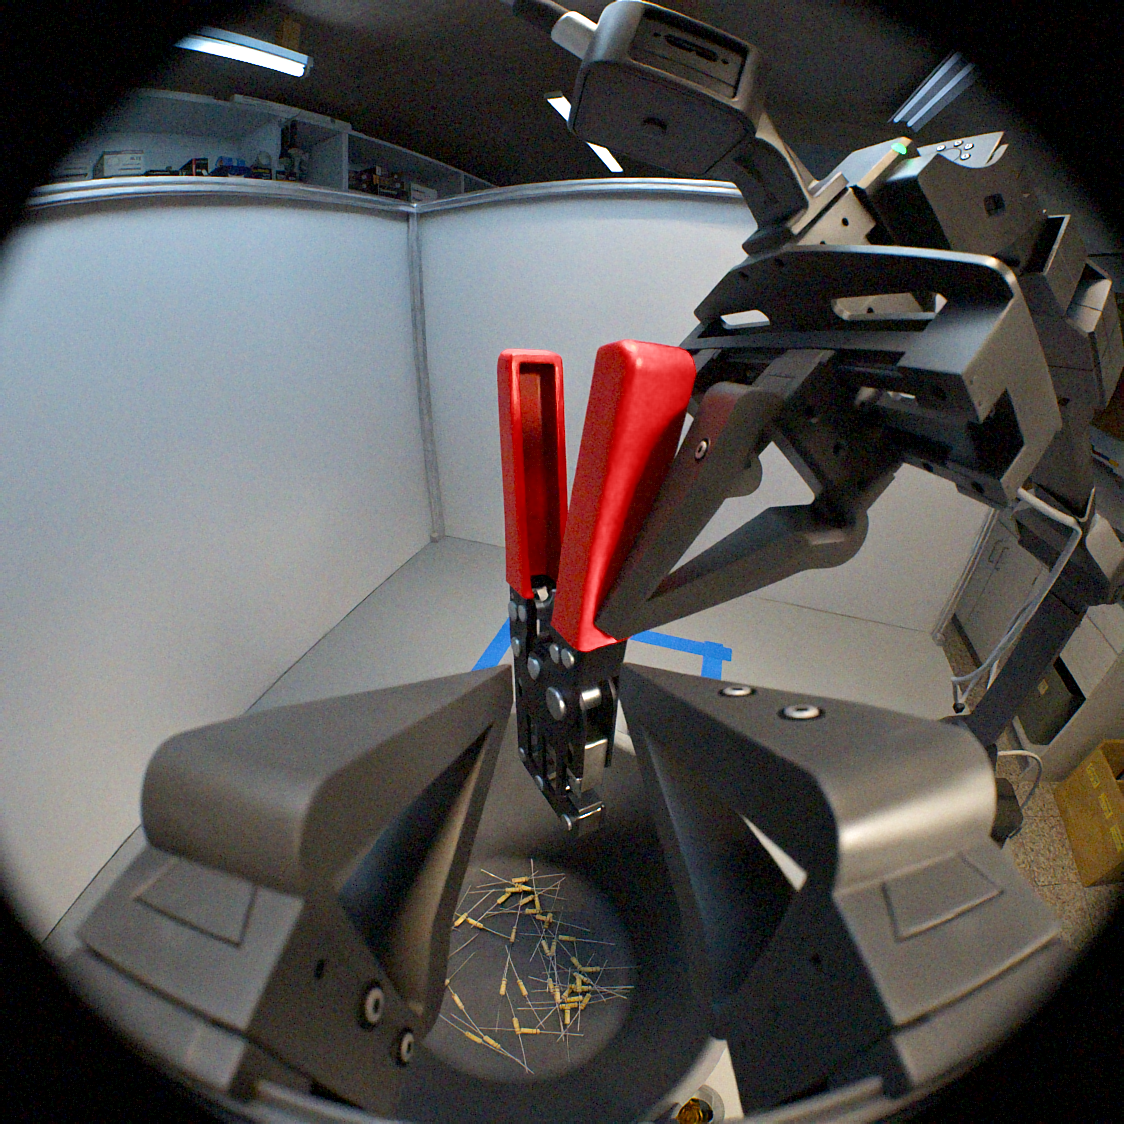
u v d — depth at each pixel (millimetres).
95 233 220
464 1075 224
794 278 94
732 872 55
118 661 374
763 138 74
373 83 934
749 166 87
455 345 809
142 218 263
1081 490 145
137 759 395
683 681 74
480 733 76
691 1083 111
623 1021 278
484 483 957
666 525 103
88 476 311
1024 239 76
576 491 122
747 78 60
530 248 666
